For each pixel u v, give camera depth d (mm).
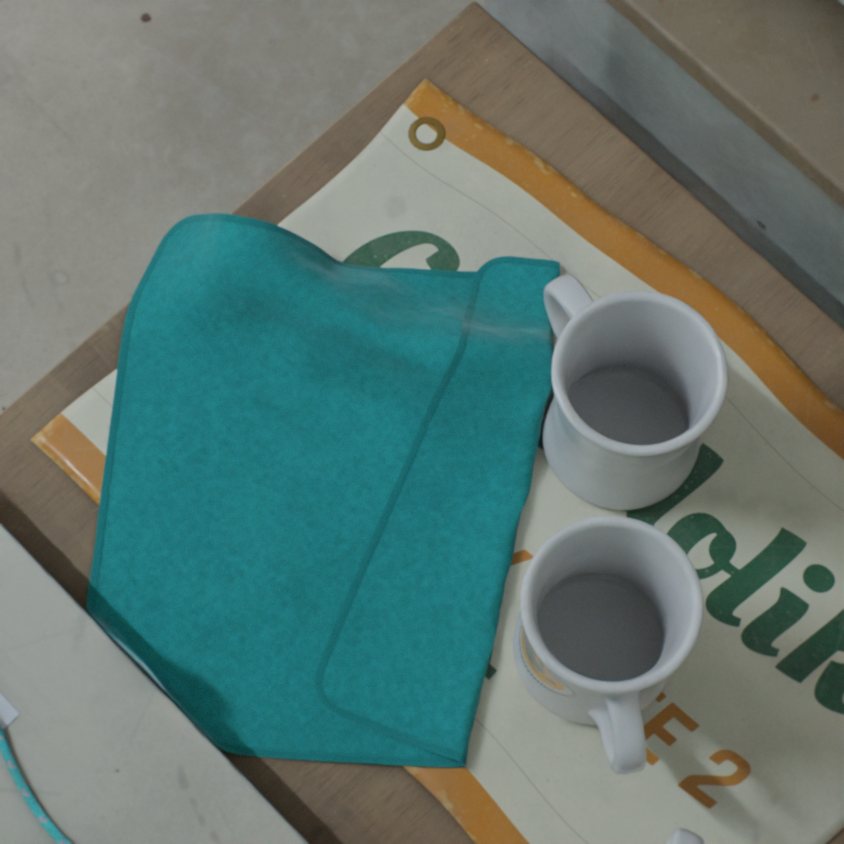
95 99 2058
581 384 1136
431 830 1073
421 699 1089
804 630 1102
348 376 1137
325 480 1126
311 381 1141
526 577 986
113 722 1054
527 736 1085
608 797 1076
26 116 2053
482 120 1192
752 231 1234
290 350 1140
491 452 1123
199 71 2067
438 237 1170
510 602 1108
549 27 1244
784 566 1112
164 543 1116
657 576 1026
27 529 1122
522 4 1250
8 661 1064
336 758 1082
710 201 1249
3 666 1063
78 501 1126
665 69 1162
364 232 1172
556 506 1124
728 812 1073
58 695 1058
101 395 1141
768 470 1127
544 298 1087
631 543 1010
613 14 1161
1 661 1064
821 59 1116
